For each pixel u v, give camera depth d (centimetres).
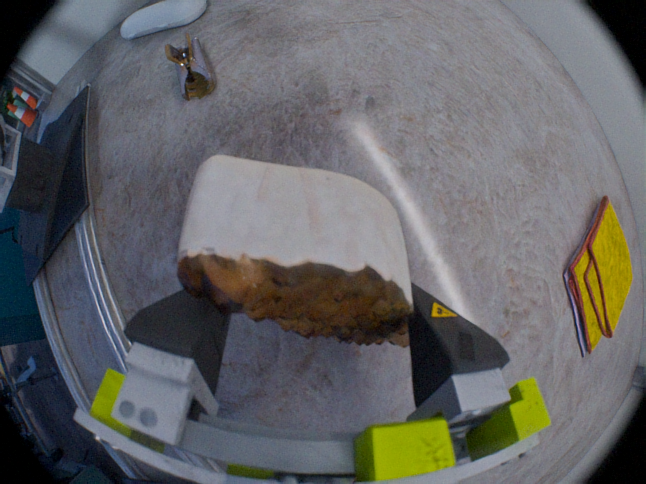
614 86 11.3
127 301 18.3
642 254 16.3
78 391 15.9
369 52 19.9
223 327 9.2
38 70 14.9
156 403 5.0
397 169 18.7
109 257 18.7
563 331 17.0
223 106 19.6
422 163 18.7
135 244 18.7
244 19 20.8
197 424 5.2
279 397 17.4
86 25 17.1
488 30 20.4
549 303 17.4
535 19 18.2
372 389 17.3
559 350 16.8
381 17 20.4
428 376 8.0
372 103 19.3
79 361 17.7
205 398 6.9
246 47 20.3
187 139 19.4
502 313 17.5
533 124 19.0
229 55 20.2
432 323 8.8
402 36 20.1
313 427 17.1
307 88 19.5
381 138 19.0
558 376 16.4
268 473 6.1
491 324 17.5
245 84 19.7
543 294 17.5
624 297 13.9
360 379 17.4
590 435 14.0
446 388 6.7
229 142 19.2
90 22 17.2
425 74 19.5
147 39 21.4
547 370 16.6
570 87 19.7
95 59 22.0
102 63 21.6
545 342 17.0
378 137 19.0
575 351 16.6
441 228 18.3
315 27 20.3
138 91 20.3
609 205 15.6
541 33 19.5
